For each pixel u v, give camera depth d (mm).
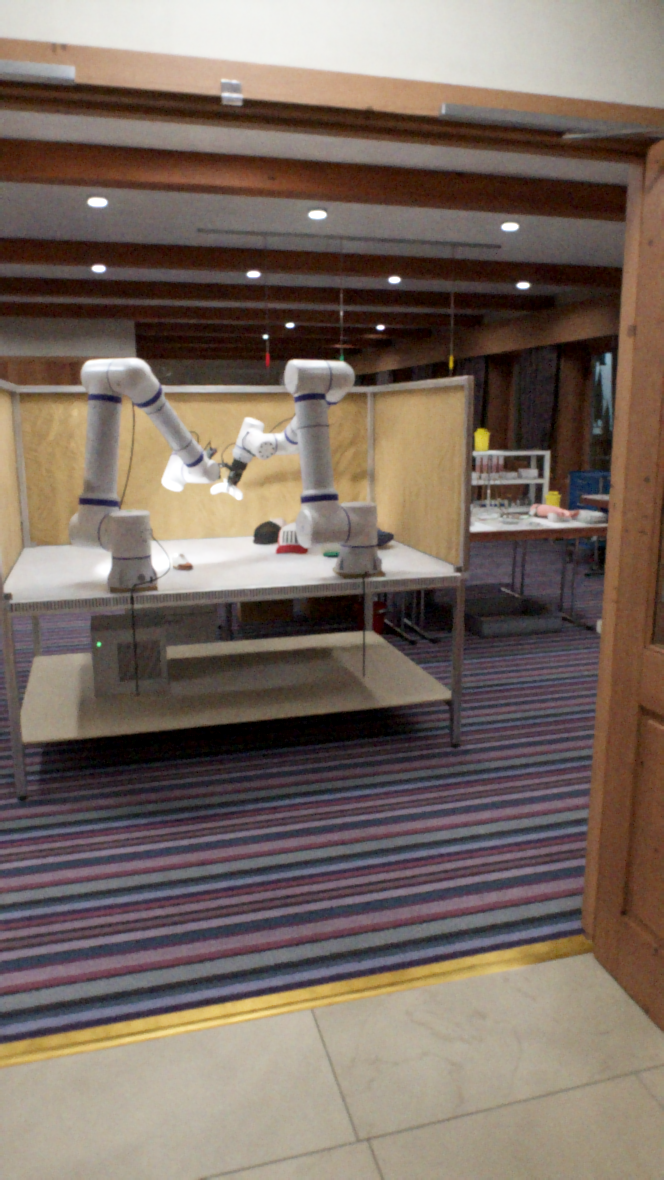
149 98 1557
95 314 9788
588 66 1773
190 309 10066
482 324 10722
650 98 1825
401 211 5415
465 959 2241
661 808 1932
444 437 3685
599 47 1771
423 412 3898
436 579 3440
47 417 4141
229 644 4523
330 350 16176
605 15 1761
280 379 19470
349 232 6038
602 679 2211
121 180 4091
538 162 4354
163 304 9898
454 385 3528
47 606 3032
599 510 7634
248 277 7997
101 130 3827
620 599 2035
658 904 1962
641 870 2020
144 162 4090
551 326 9095
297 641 4576
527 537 5317
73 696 3693
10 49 1466
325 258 6765
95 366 3183
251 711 3498
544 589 6991
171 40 1548
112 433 3207
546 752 3624
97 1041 1947
